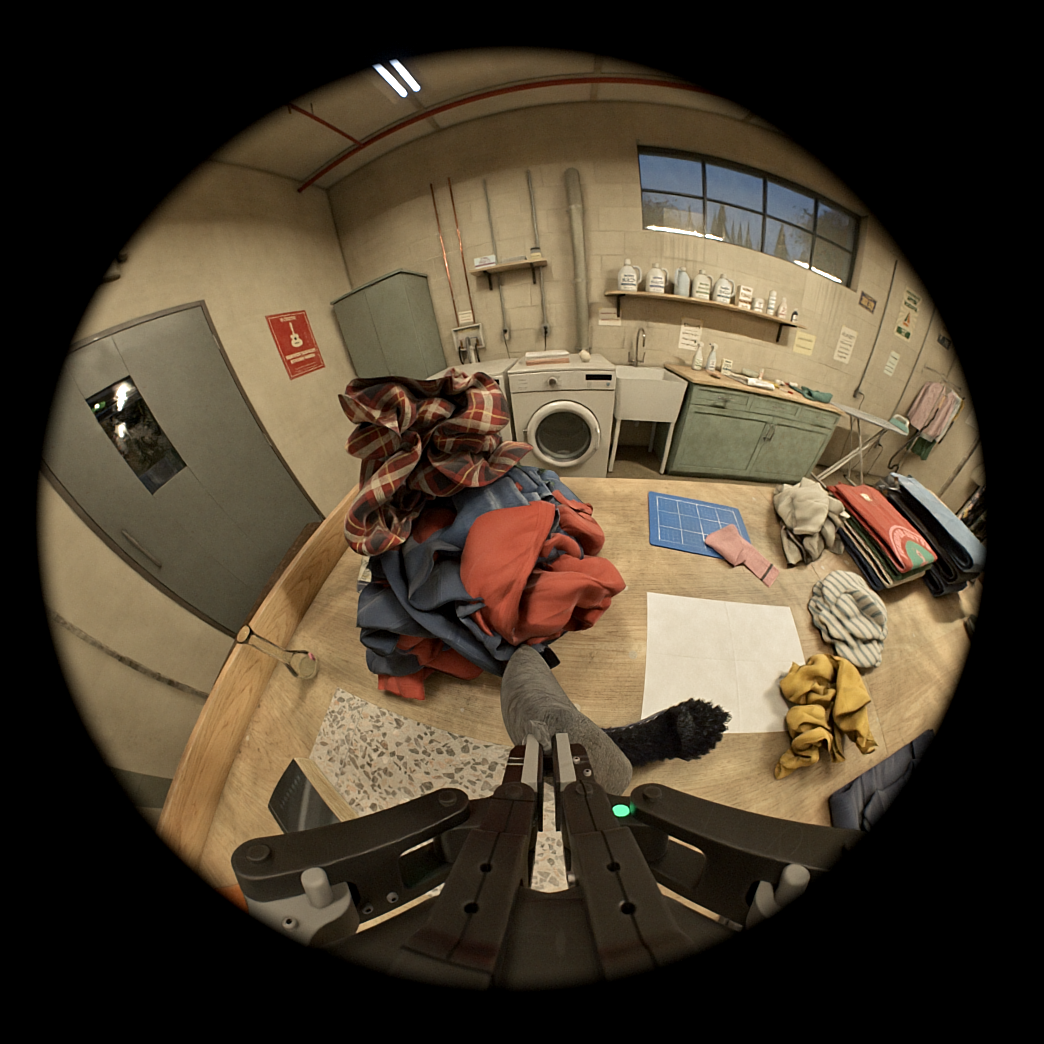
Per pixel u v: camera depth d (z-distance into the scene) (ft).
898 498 0.771
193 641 2.254
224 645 2.868
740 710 0.652
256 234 1.913
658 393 4.919
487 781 0.662
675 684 0.826
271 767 0.593
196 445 2.447
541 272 4.690
